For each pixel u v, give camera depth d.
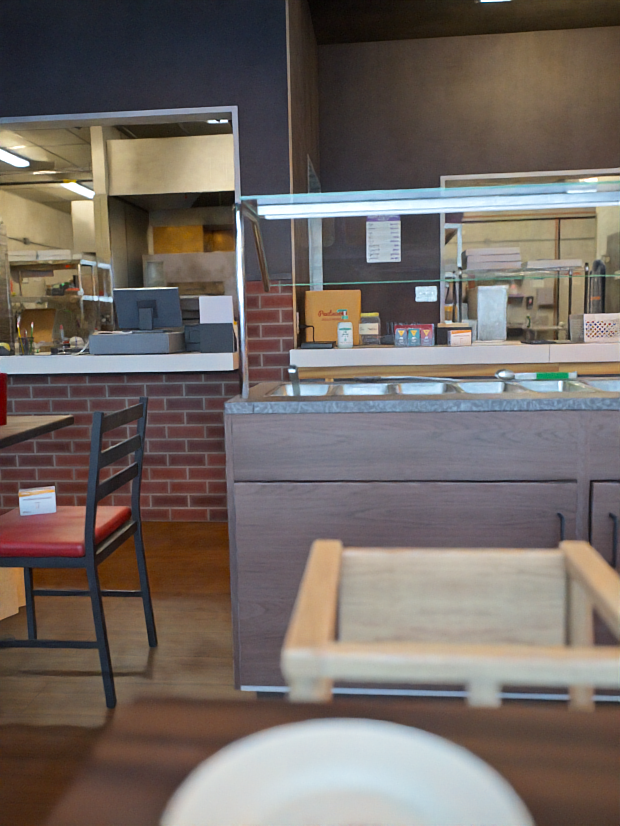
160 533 3.695
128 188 7.480
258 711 0.574
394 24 5.193
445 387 2.208
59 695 2.096
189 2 3.595
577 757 0.505
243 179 3.674
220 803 0.440
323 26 5.197
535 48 5.399
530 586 0.993
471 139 5.519
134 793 0.477
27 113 3.738
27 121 3.730
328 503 1.795
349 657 0.695
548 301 13.913
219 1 3.581
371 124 5.575
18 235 11.522
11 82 3.727
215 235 8.880
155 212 8.432
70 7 3.653
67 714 1.992
